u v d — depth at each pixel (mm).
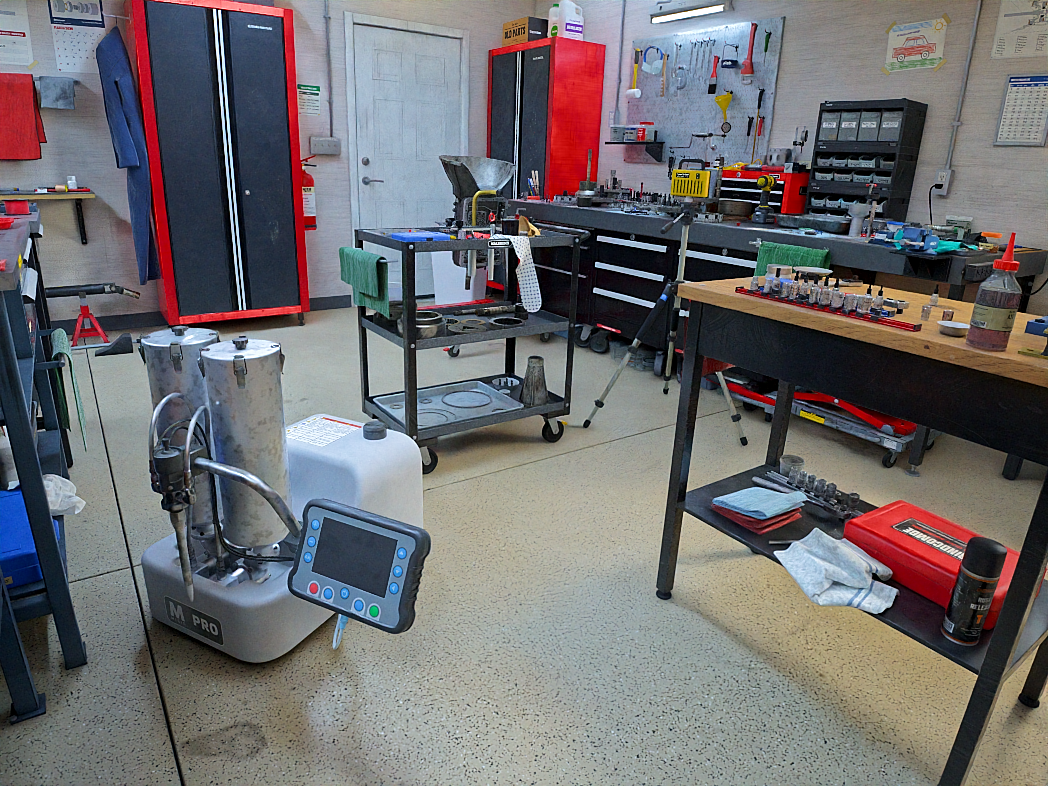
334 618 1674
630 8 4515
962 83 2933
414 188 5211
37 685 1400
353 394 3278
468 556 1968
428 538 1233
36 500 1323
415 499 1916
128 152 3668
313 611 1574
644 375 3768
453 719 1382
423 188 5255
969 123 2958
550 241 2441
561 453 2703
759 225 3289
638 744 1337
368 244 5128
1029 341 1133
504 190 5309
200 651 1535
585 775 1262
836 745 1344
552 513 2233
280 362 1424
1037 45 2686
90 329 4053
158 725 1323
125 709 1356
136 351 3841
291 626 1510
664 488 2439
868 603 1301
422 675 1499
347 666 1515
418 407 2668
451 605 1746
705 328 1540
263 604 1436
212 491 1448
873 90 3287
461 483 2416
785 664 1573
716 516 1644
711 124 4112
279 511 1288
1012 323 1039
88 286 3908
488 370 3743
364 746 1305
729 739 1355
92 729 1301
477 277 5004
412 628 1652
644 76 4493
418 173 5194
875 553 1427
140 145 3688
